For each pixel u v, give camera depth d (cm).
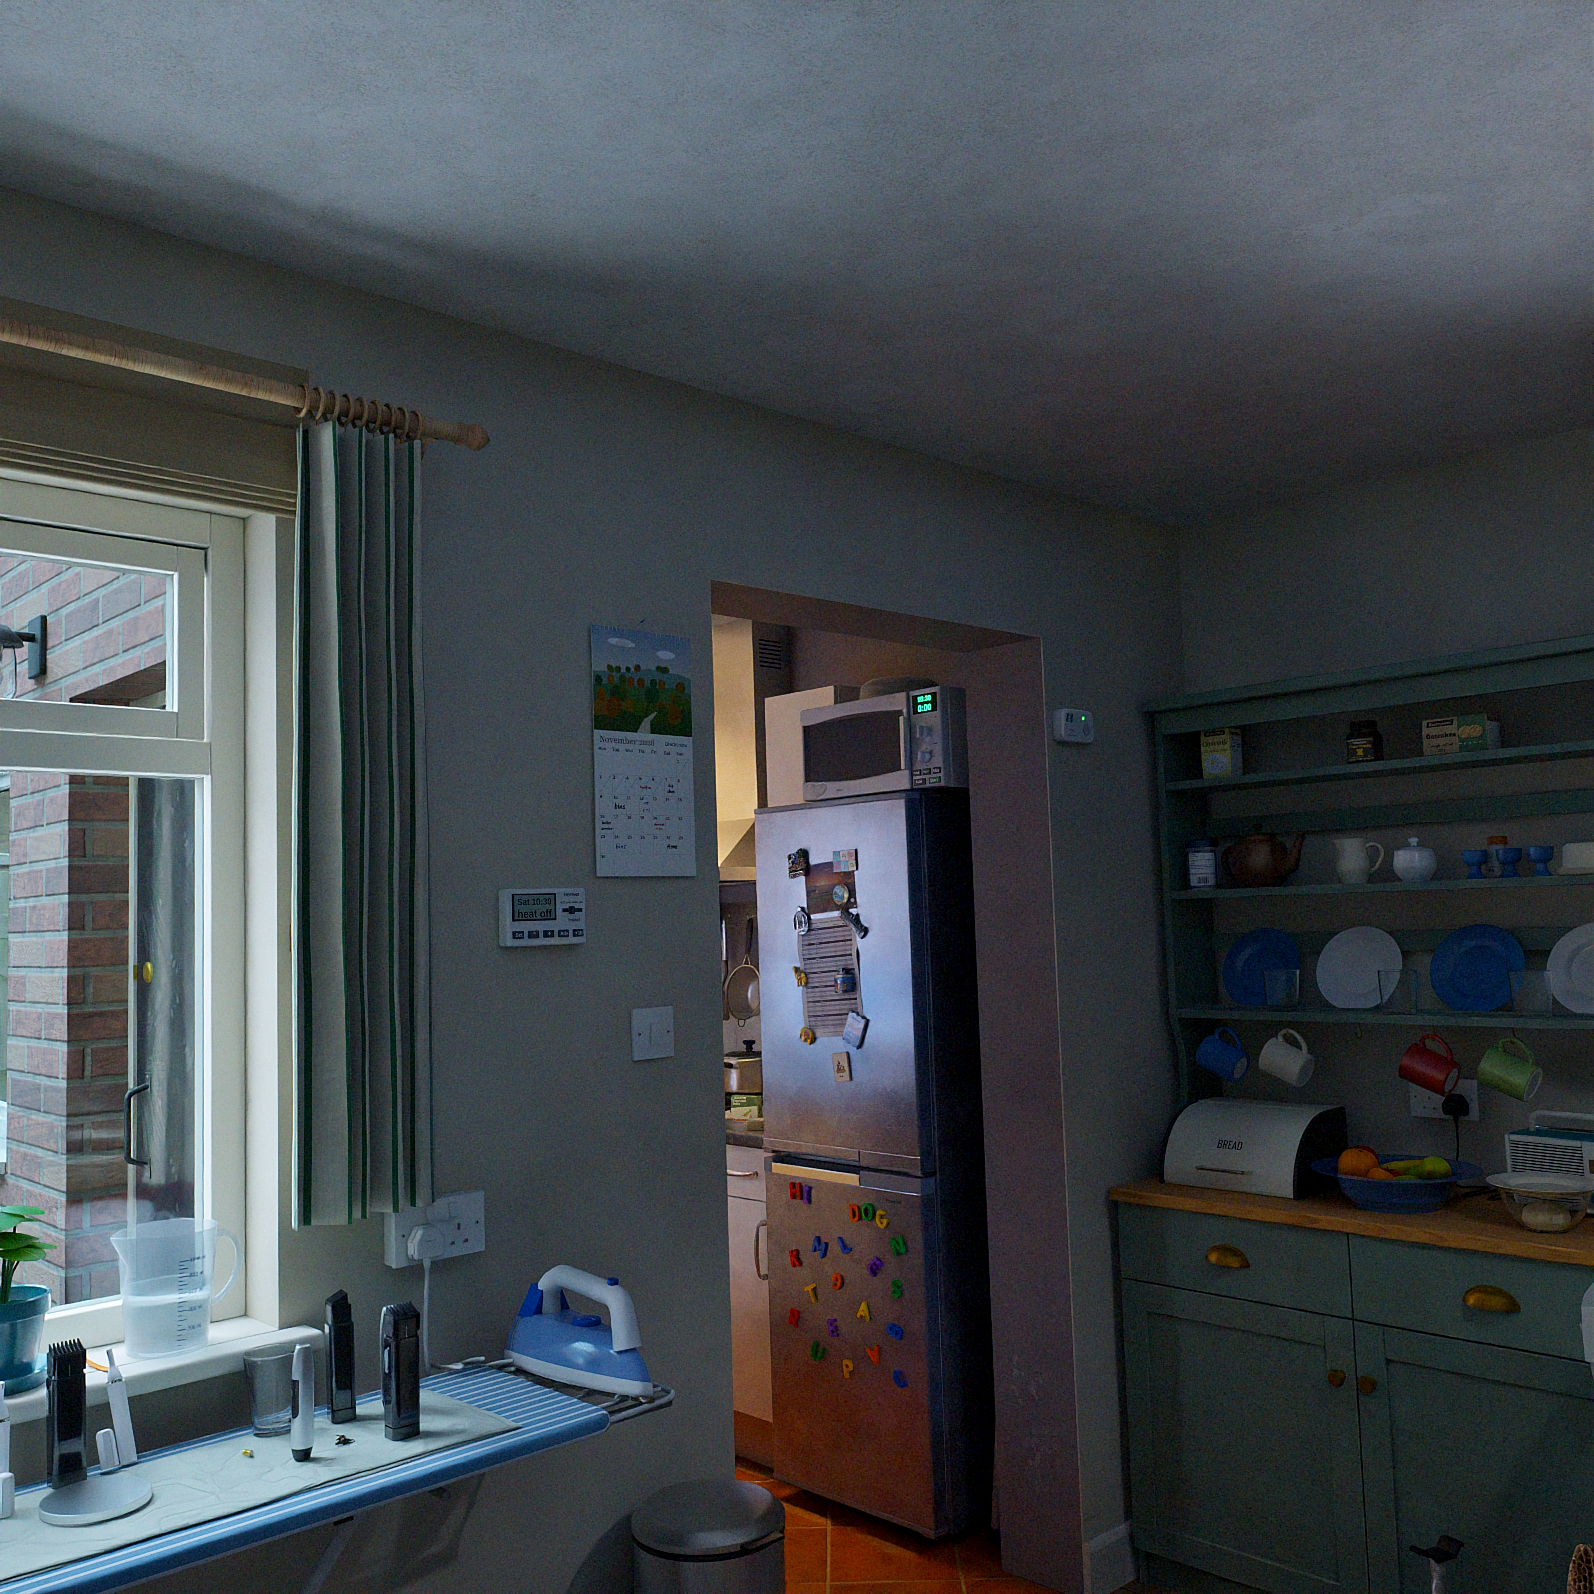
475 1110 223.6
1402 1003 329.7
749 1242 398.5
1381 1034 332.9
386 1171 200.6
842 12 157.2
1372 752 319.1
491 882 228.7
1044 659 332.5
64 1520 157.3
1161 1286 320.2
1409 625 331.2
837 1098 365.8
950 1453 344.6
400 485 211.3
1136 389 274.7
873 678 452.0
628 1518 236.9
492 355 236.6
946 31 161.2
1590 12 161.5
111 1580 146.2
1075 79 171.3
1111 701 349.5
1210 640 367.7
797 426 283.6
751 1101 417.2
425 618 224.5
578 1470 231.1
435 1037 220.0
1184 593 373.6
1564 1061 304.7
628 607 251.6
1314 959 345.1
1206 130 183.6
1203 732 348.6
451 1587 214.7
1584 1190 265.9
